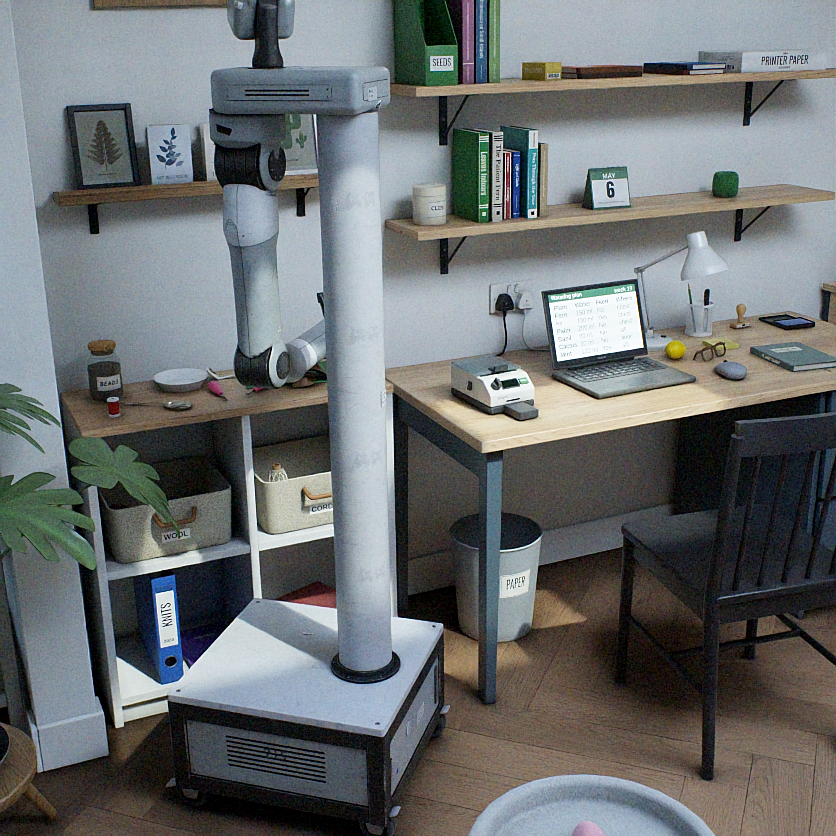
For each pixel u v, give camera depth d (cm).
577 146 336.1
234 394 289.3
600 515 380.2
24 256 240.6
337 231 224.0
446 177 321.9
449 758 277.9
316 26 294.7
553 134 331.8
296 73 212.7
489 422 284.2
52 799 265.7
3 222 237.0
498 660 319.9
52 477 219.9
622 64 334.3
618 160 343.2
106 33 274.7
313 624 279.6
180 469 309.0
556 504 371.3
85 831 255.0
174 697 251.4
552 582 363.1
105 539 293.7
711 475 366.0
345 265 225.8
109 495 302.4
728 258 370.8
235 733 250.0
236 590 313.8
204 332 306.2
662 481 386.9
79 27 271.9
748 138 360.3
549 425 281.4
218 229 299.7
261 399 285.1
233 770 253.5
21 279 241.7
